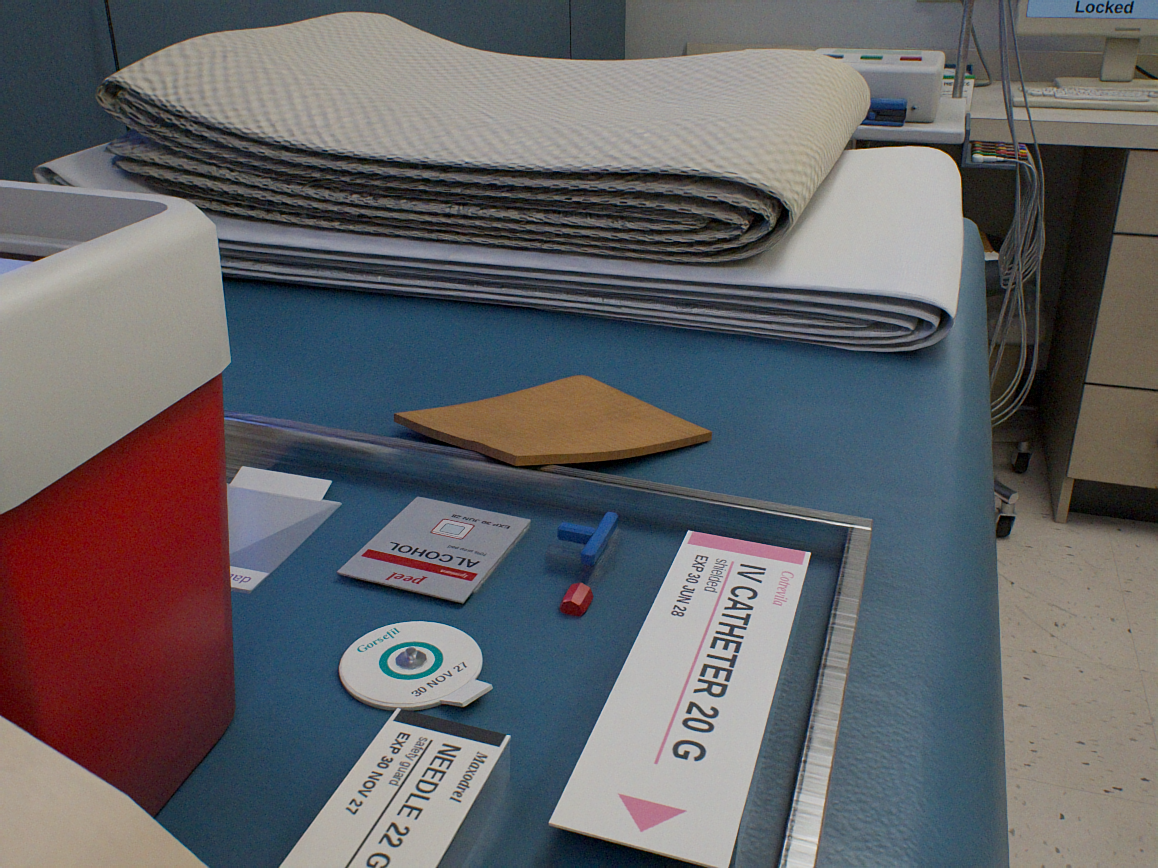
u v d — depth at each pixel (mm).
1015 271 1566
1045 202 2422
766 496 464
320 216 751
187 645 290
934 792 309
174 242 254
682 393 566
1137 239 1847
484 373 589
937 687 352
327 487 457
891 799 303
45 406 218
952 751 328
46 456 220
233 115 748
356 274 723
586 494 443
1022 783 1447
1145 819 1387
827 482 478
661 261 673
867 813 298
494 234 699
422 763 289
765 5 2446
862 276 634
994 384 2414
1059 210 2420
